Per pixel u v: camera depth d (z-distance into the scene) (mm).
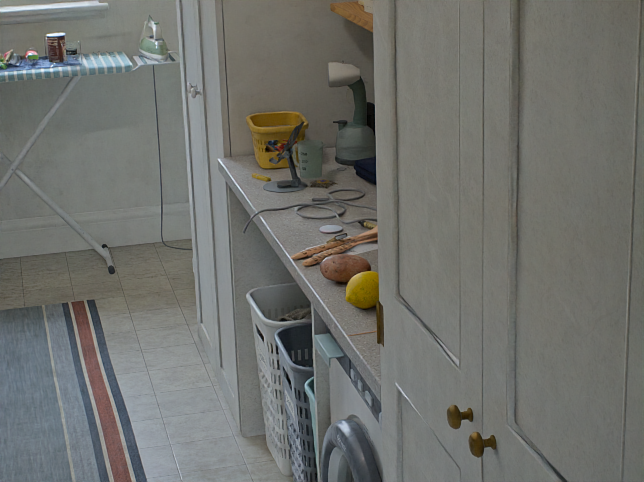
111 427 4222
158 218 6042
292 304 4006
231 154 3876
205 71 4104
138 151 5950
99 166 5927
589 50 1351
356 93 3695
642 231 1260
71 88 5539
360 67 3893
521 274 1603
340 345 2782
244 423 4119
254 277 3984
